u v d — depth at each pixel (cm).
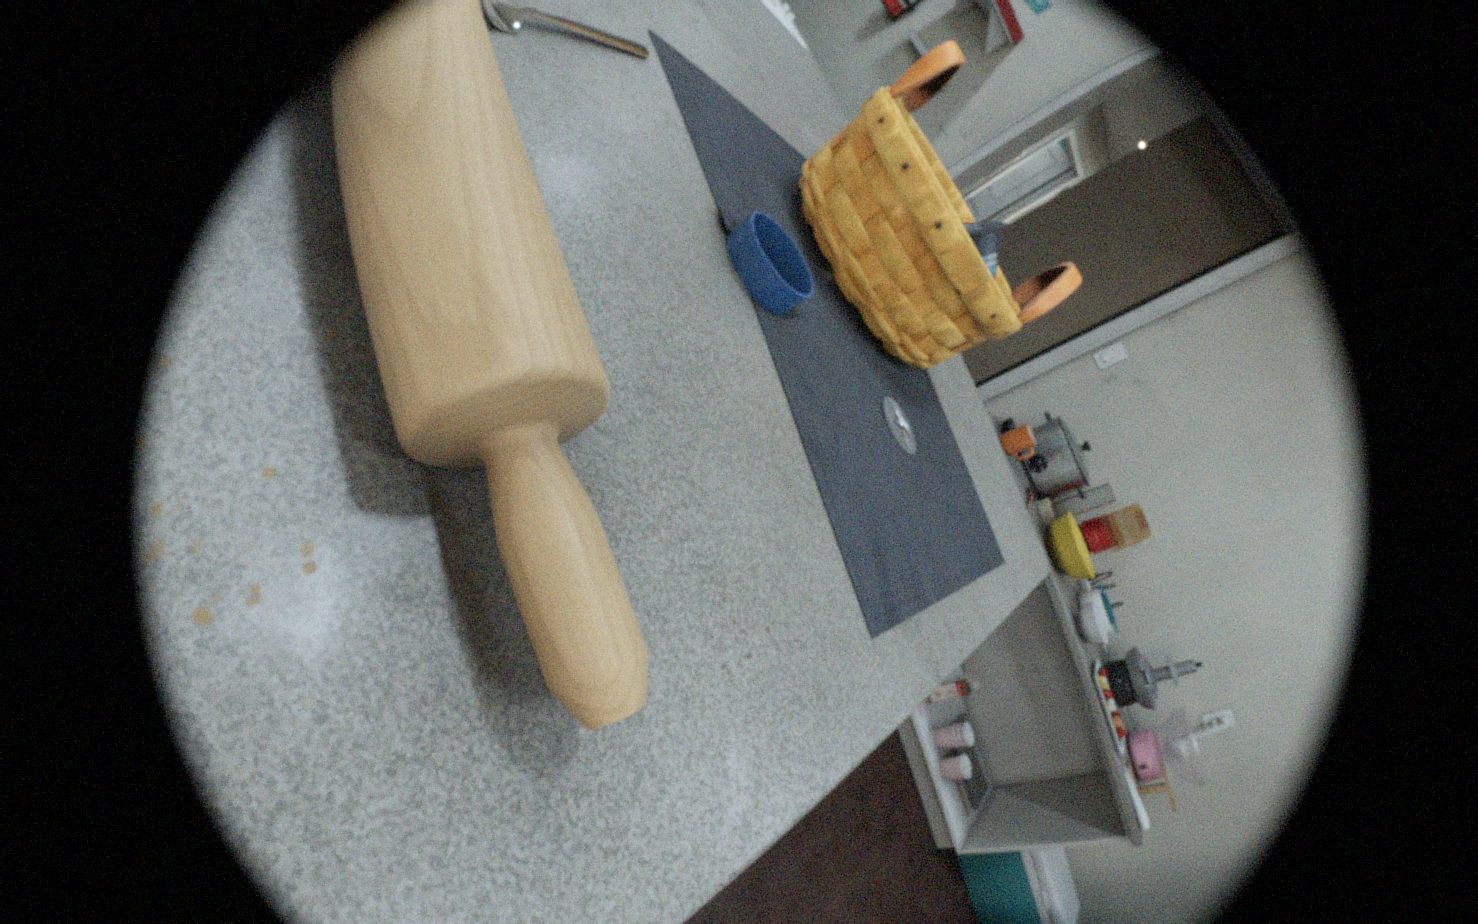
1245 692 176.8
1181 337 186.0
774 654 23.3
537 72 25.5
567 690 12.3
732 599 22.5
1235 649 179.2
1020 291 54.9
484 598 14.7
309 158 14.4
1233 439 177.7
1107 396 203.4
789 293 34.2
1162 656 194.9
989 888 202.1
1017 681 226.6
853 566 31.6
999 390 226.8
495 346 11.6
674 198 31.6
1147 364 193.9
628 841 15.1
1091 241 294.3
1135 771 173.8
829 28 264.3
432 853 11.3
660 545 20.5
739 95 50.1
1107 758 157.5
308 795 9.9
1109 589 206.2
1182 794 189.6
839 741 24.6
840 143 44.7
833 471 34.2
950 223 38.8
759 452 28.4
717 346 29.0
